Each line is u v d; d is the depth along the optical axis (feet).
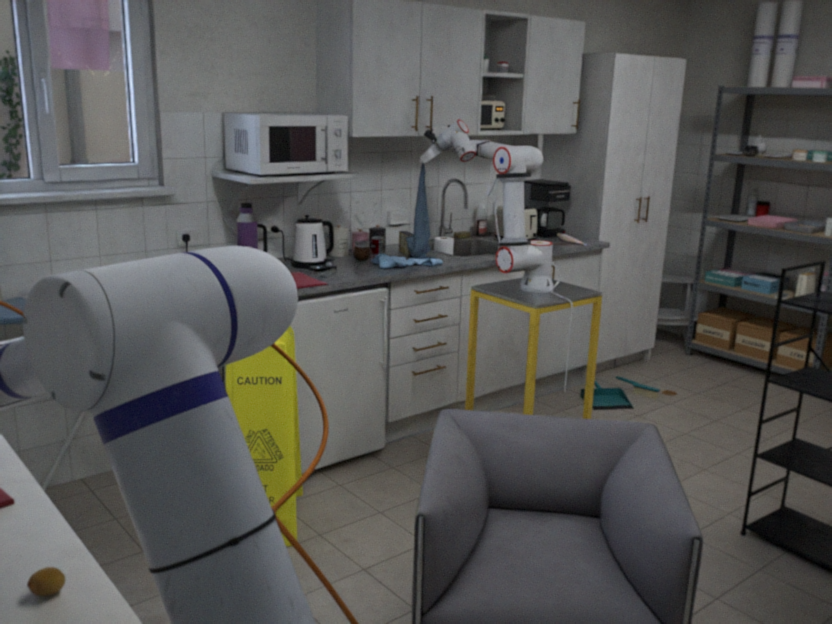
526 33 14.055
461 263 13.025
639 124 15.646
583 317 15.489
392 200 14.295
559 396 15.572
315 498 11.438
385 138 13.891
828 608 9.266
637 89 15.361
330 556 10.027
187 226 11.972
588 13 16.386
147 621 8.720
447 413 8.446
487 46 14.740
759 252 17.960
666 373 17.041
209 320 2.425
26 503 5.256
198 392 2.310
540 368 15.013
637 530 6.860
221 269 2.526
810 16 16.356
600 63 15.016
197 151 11.805
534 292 11.710
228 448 2.328
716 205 18.593
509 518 7.917
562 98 14.984
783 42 16.026
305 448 11.790
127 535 10.370
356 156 13.596
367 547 10.247
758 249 17.968
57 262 10.911
